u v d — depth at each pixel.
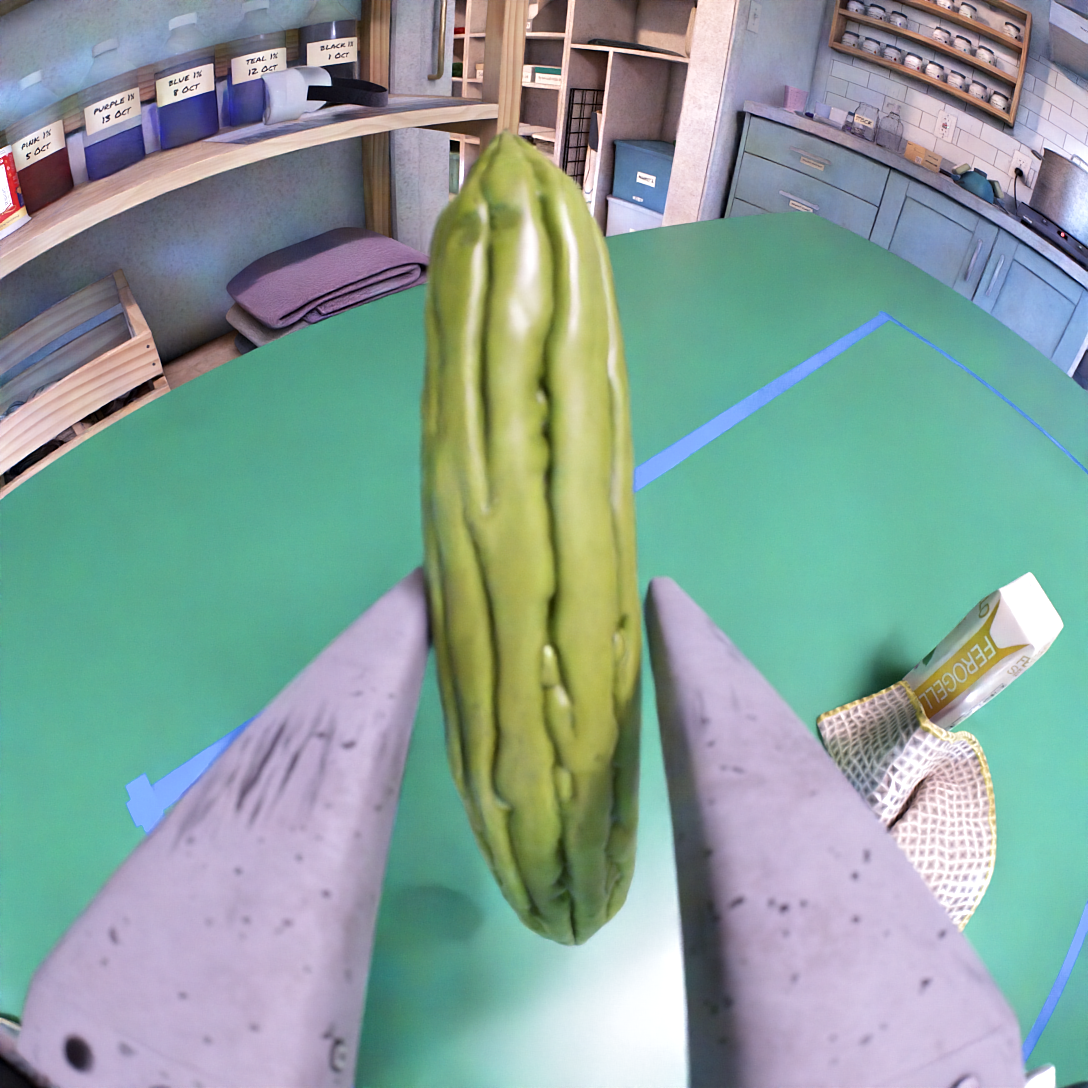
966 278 1.022
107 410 0.612
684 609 0.095
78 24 0.257
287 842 0.053
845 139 1.054
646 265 0.595
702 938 0.051
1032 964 0.151
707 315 0.523
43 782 0.191
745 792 0.062
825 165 1.164
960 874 0.165
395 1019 0.160
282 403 0.387
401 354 0.434
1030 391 0.571
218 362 0.752
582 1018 0.167
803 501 0.359
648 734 0.251
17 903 0.143
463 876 0.204
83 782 0.198
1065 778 0.225
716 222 0.763
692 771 0.068
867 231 1.197
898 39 1.000
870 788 0.202
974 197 0.879
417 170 0.858
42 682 0.226
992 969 0.157
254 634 0.266
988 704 0.263
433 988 0.171
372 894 0.059
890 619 0.300
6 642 0.236
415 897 0.196
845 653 0.284
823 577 0.318
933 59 0.962
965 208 0.930
